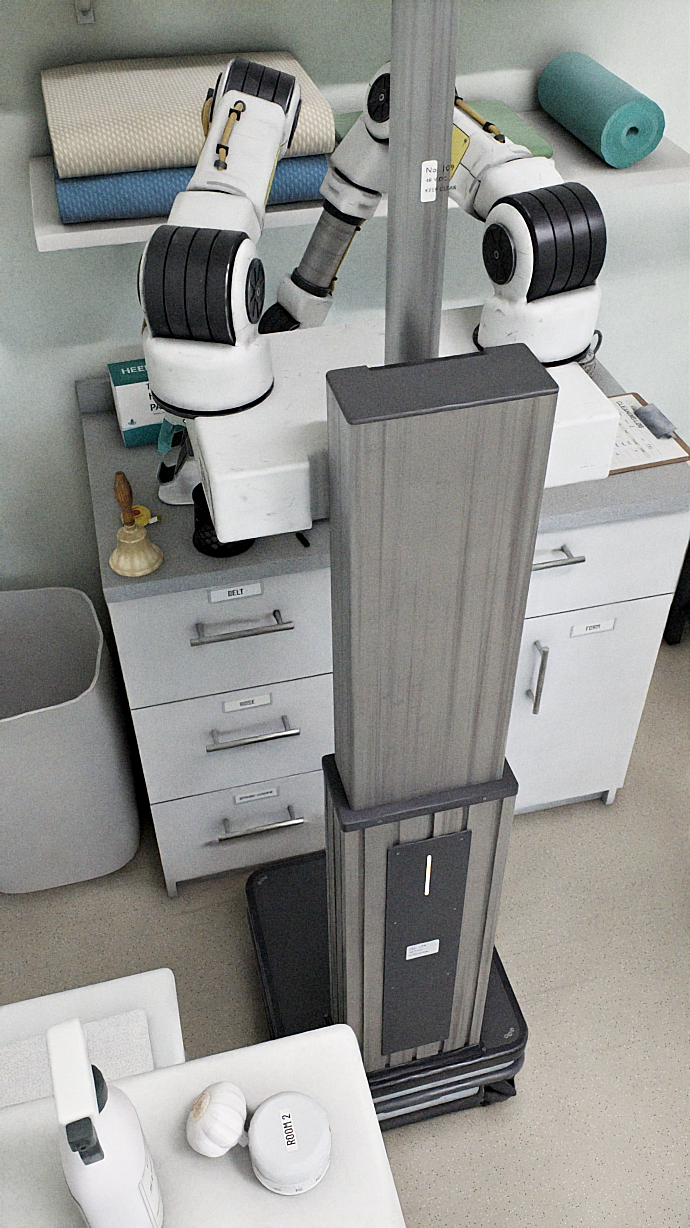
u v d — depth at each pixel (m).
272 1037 1.810
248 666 1.786
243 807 2.031
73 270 1.797
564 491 1.752
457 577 1.031
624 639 1.979
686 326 2.178
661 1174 1.802
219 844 2.088
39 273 1.786
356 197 1.280
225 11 1.599
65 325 1.855
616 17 1.744
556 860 2.262
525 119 1.777
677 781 2.418
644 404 1.943
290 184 1.481
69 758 1.981
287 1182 0.854
